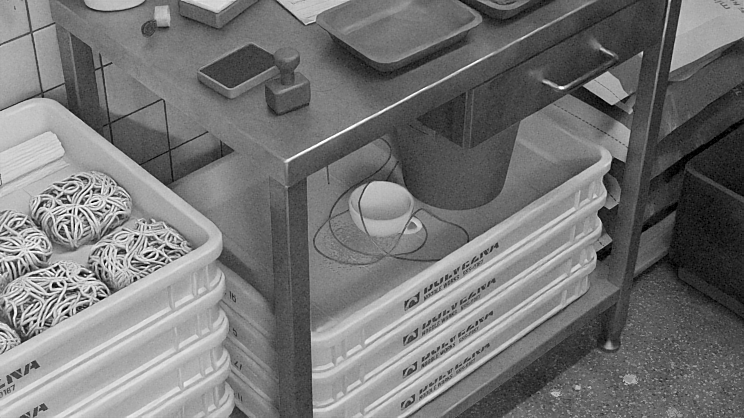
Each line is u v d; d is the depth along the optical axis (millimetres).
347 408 1922
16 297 1556
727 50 2543
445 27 1738
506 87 1757
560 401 2317
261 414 2029
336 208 2123
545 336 2213
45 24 1848
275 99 1571
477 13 1712
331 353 1841
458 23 1731
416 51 1641
